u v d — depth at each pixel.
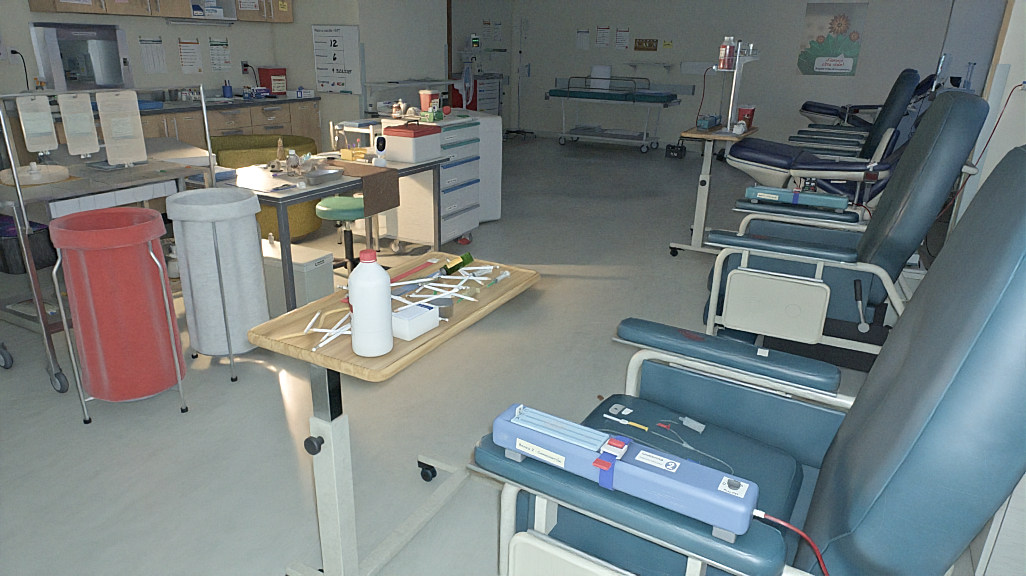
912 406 0.928
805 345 2.895
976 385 0.833
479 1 9.574
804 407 1.656
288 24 6.373
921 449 0.875
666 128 9.837
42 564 1.904
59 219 2.451
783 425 1.697
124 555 1.944
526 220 5.720
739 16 8.936
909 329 1.283
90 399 2.581
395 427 2.621
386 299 1.403
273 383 2.928
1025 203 0.888
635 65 9.761
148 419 2.631
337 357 1.424
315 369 1.476
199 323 2.866
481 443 1.308
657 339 1.819
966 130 2.367
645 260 4.740
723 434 1.708
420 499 2.214
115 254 2.369
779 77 8.924
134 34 5.324
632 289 4.170
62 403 2.727
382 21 6.251
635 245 5.089
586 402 2.841
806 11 8.549
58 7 4.521
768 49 8.887
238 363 3.098
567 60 10.249
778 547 1.056
